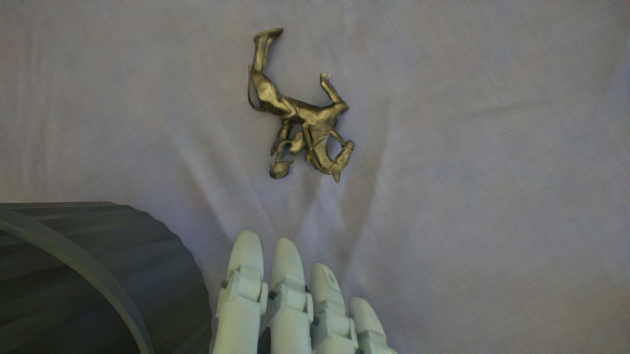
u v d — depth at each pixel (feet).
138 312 0.682
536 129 0.972
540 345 0.962
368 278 1.035
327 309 0.486
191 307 0.937
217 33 1.120
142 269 0.823
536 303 0.965
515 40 0.984
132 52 1.165
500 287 0.980
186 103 1.133
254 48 1.101
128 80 1.166
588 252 0.948
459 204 1.000
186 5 1.138
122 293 0.648
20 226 0.550
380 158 1.035
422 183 1.016
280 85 1.086
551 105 0.967
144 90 1.156
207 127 1.121
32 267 0.603
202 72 1.126
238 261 0.473
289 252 0.552
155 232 0.999
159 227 1.036
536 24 0.977
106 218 0.902
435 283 1.006
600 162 0.947
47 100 1.211
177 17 1.142
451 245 1.001
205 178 1.119
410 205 1.020
